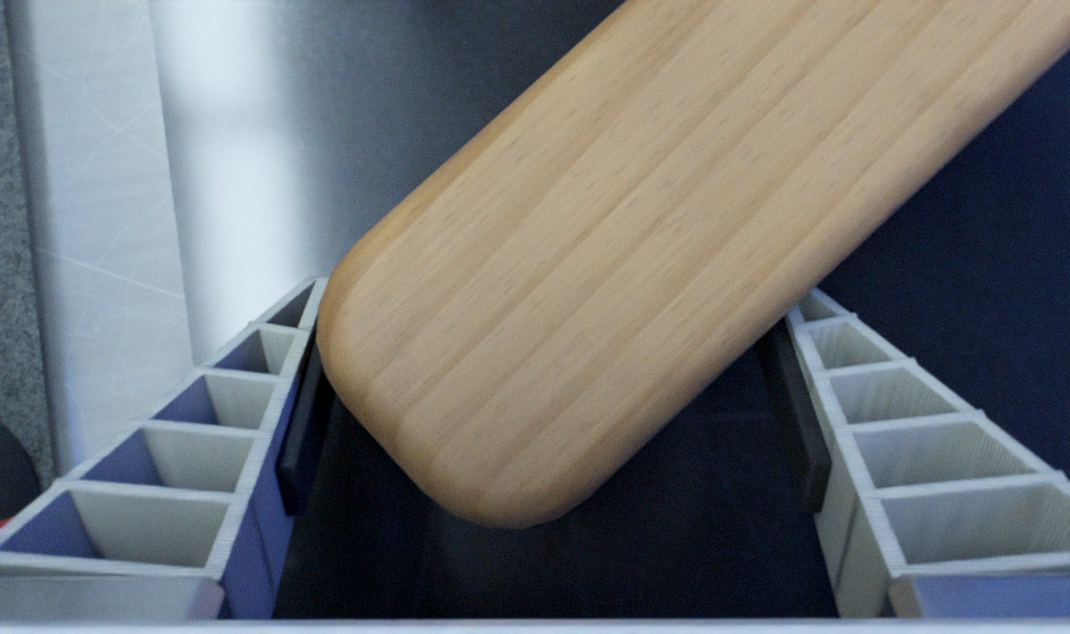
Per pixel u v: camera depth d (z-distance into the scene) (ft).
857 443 0.306
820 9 0.335
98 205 0.449
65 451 0.438
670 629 0.168
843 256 0.334
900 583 0.246
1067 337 0.436
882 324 0.437
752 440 0.433
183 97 0.452
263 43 0.454
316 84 0.451
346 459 0.434
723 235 0.327
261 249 0.444
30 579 0.252
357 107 0.450
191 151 0.449
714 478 0.431
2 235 3.324
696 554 0.428
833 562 0.307
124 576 0.257
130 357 0.442
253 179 0.447
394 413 0.323
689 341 0.324
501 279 0.327
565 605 0.427
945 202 0.442
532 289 0.326
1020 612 0.235
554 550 0.429
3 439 3.152
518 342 0.325
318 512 0.432
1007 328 0.436
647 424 0.324
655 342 0.324
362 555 0.430
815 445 0.311
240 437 0.310
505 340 0.325
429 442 0.322
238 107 0.451
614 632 0.167
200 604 0.246
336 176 0.447
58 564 0.266
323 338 0.330
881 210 0.331
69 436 0.439
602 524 0.430
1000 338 0.436
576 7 0.453
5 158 3.350
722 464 0.432
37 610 0.244
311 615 0.428
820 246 0.328
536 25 0.453
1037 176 0.443
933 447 0.312
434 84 0.451
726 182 0.329
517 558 0.429
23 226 3.326
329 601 0.428
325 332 0.329
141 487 0.291
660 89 0.333
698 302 0.325
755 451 0.432
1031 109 0.446
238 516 0.280
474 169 0.331
